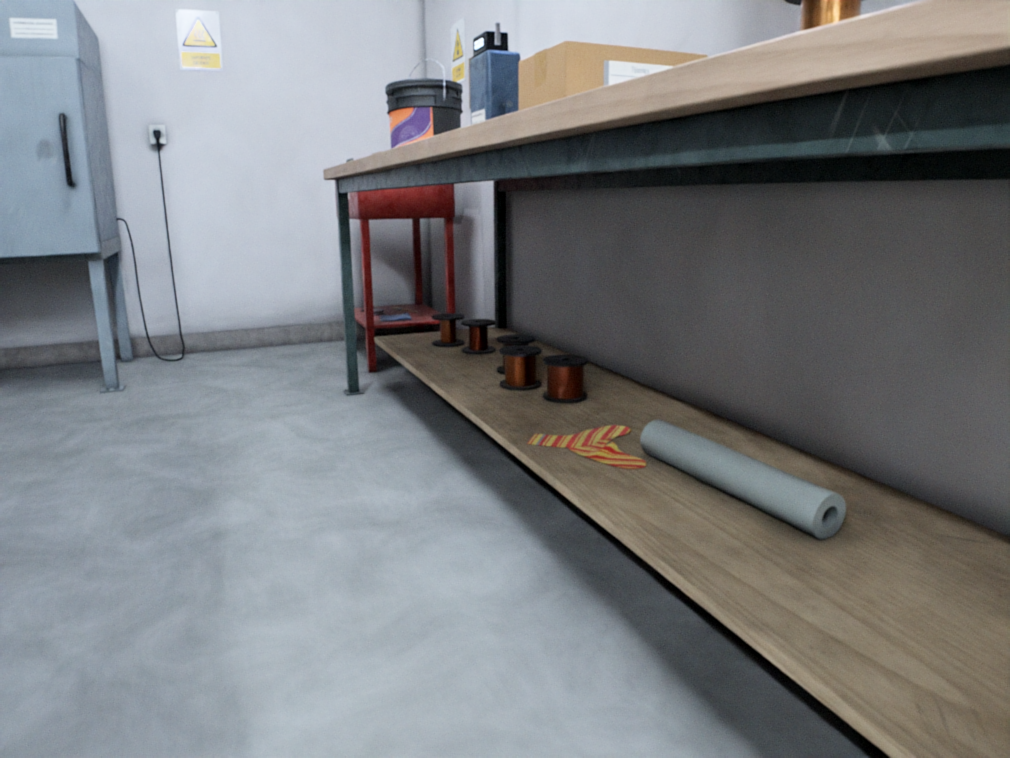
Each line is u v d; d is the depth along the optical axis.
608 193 2.189
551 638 1.231
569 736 0.998
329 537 1.611
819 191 1.428
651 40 1.897
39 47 2.521
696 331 1.855
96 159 2.812
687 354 1.902
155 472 2.001
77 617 1.284
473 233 3.336
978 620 0.883
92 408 2.640
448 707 1.060
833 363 1.442
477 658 1.177
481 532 1.633
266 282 3.701
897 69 0.450
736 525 1.169
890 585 0.974
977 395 1.158
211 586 1.400
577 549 1.549
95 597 1.353
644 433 1.473
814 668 0.803
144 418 2.512
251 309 3.702
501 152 1.173
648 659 1.169
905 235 1.255
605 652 1.190
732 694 1.079
